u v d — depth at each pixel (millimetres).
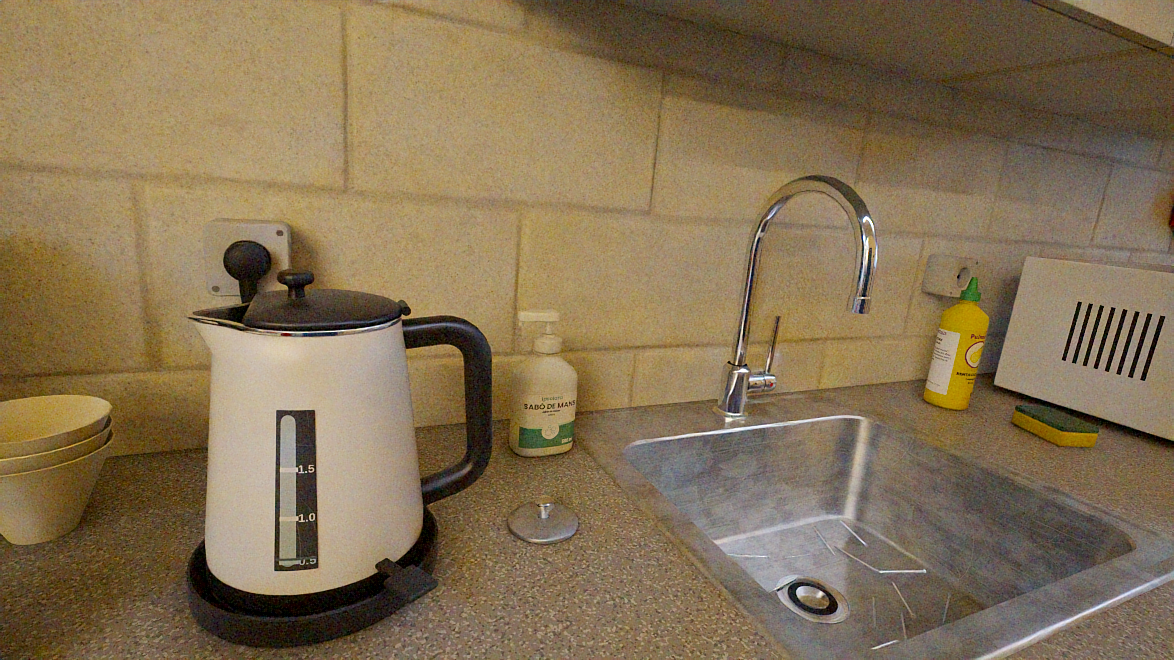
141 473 577
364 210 654
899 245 1053
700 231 858
